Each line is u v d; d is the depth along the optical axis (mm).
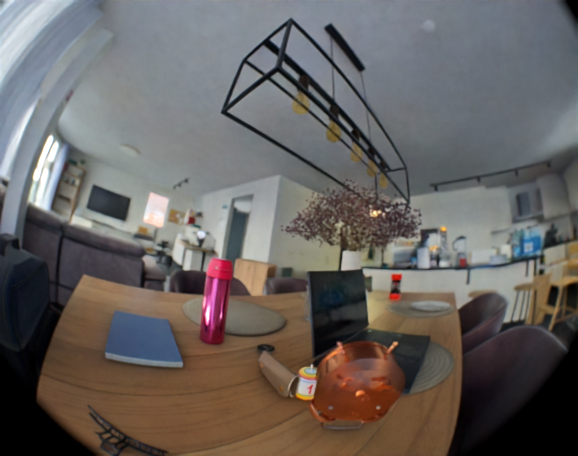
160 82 1680
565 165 1022
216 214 5114
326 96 763
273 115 2097
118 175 5102
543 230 1520
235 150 3008
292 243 3646
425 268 1838
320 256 4189
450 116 1522
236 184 4693
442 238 3077
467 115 1417
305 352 383
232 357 316
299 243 3781
